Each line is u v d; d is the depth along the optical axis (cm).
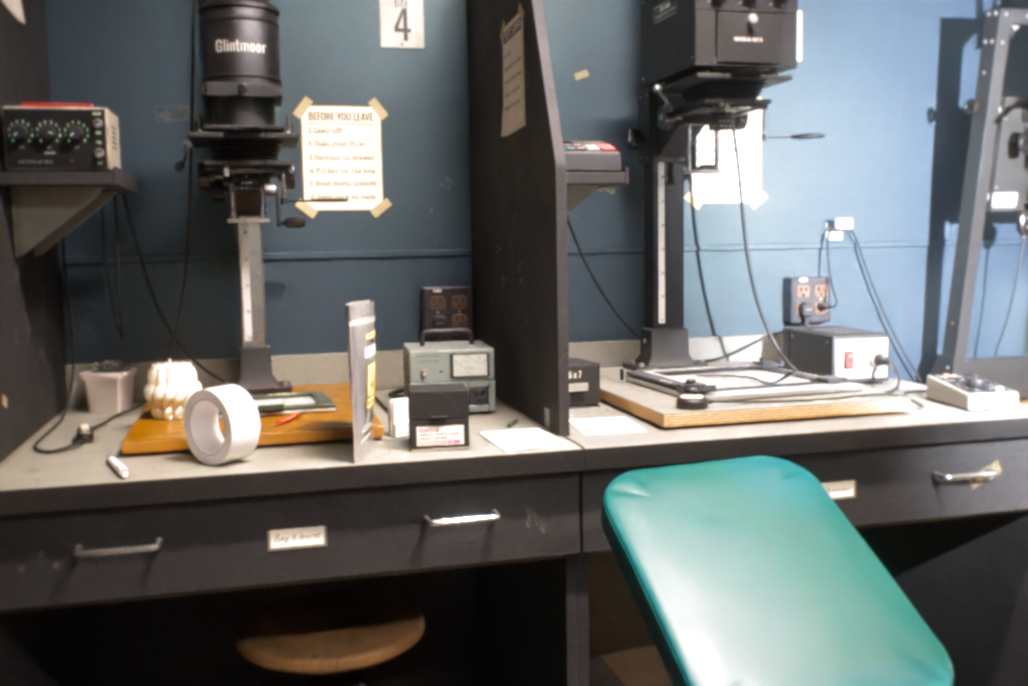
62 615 174.8
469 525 143.7
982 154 214.6
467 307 207.6
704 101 174.0
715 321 226.9
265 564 136.9
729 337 226.1
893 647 105.6
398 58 203.9
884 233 235.9
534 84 159.5
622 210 218.9
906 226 237.2
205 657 203.7
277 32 165.1
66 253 191.5
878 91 232.1
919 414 167.9
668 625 106.4
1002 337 246.8
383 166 205.1
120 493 129.2
